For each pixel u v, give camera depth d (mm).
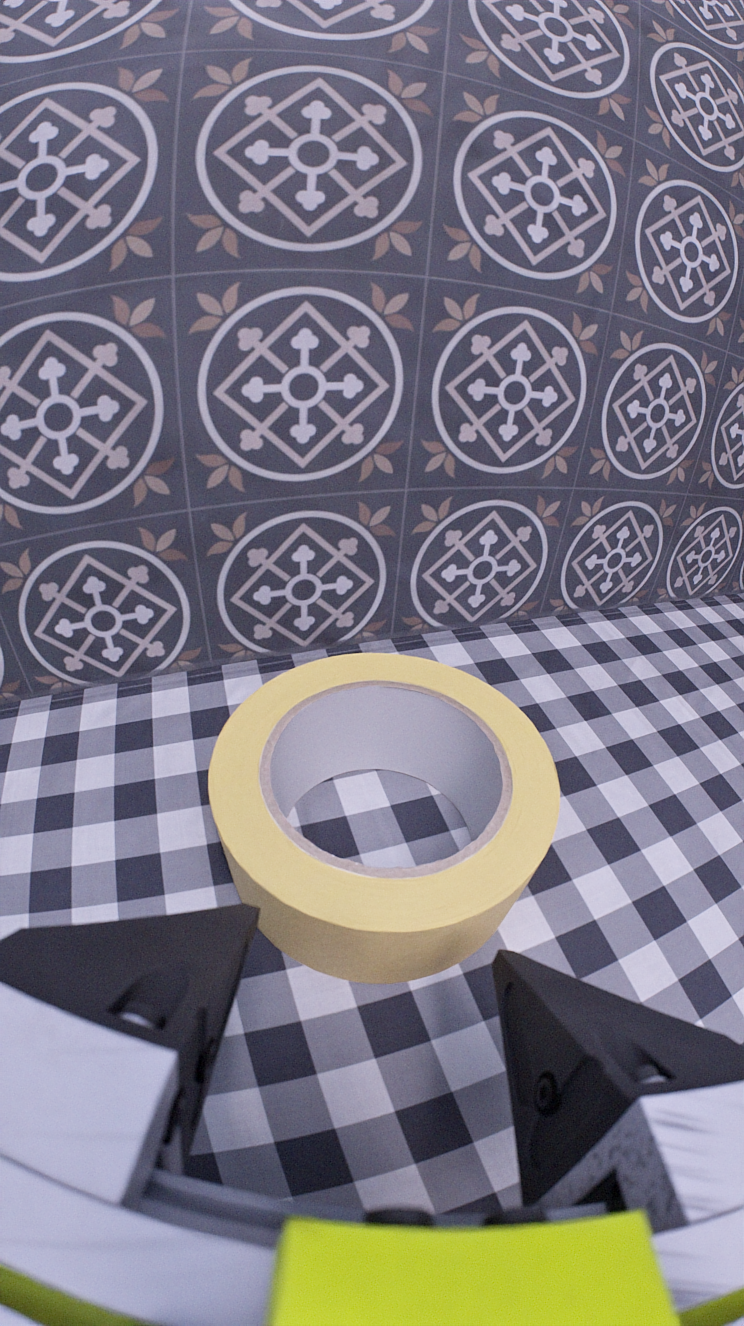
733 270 194
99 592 226
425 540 267
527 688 280
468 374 212
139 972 64
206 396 186
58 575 213
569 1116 60
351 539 254
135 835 197
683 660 312
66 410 169
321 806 216
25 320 138
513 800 163
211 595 249
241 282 159
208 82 95
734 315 215
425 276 176
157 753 230
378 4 79
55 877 178
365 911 133
